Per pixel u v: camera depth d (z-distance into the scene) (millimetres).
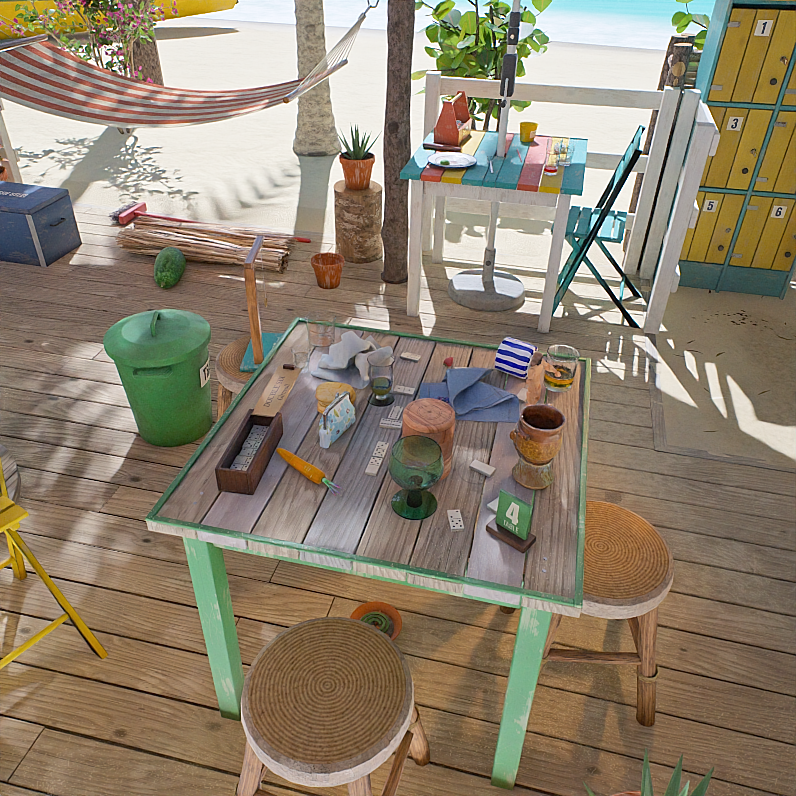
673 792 1422
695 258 3818
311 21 5276
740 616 2141
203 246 3965
